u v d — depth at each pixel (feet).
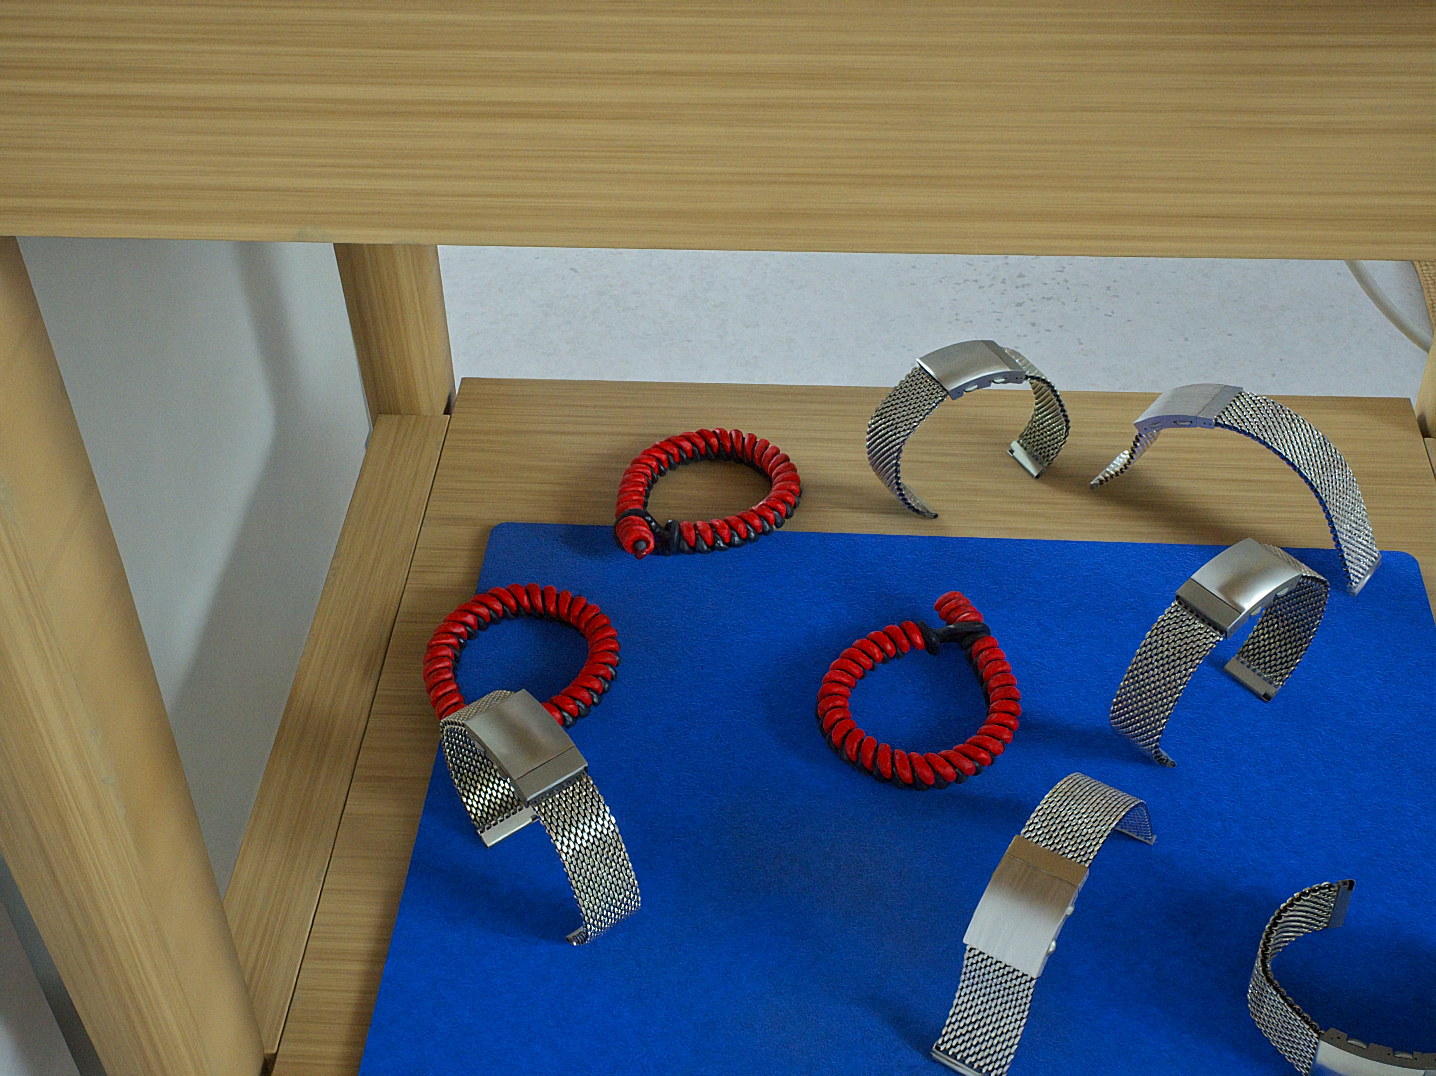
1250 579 2.054
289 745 2.217
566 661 2.287
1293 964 1.951
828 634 2.308
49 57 1.074
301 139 1.098
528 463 2.573
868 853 2.066
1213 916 1.996
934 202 1.096
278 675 2.827
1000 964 1.822
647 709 2.227
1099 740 2.175
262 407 2.715
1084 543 2.413
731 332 3.982
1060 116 1.054
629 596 2.365
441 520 2.494
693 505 2.502
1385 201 1.076
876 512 2.483
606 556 2.418
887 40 1.030
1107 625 2.307
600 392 2.681
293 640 2.898
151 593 2.307
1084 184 1.082
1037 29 1.020
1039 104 1.050
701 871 2.055
